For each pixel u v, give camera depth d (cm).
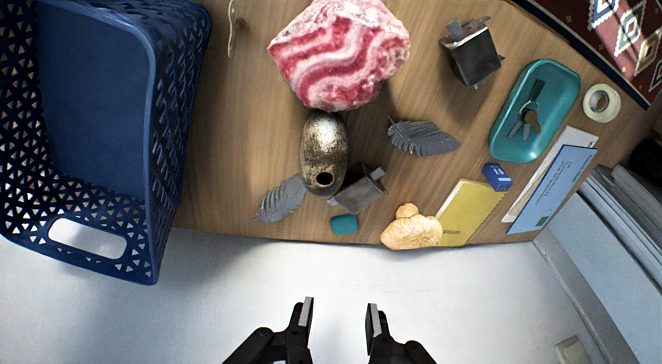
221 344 24.4
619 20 115.5
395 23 18.5
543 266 57.5
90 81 16.7
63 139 18.3
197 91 22.1
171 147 19.3
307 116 27.3
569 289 51.6
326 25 18.0
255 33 20.7
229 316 27.4
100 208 21.7
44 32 12.1
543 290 50.9
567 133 39.2
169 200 22.4
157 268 20.3
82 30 14.0
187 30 14.6
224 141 26.1
